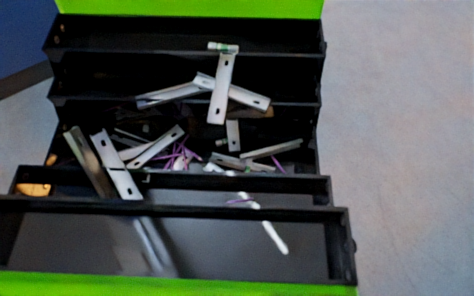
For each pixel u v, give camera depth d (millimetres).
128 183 461
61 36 577
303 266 400
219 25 574
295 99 593
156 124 671
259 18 550
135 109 561
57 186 512
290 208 385
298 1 548
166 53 515
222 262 404
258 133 681
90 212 436
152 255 409
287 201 497
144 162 627
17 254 411
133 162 635
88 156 443
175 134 682
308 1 547
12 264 405
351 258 357
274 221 428
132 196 452
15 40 637
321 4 551
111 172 469
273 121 637
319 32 559
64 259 407
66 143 604
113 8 574
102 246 414
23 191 488
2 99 730
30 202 438
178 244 415
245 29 580
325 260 404
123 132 682
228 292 374
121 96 600
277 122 640
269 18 550
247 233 421
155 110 562
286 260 404
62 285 378
